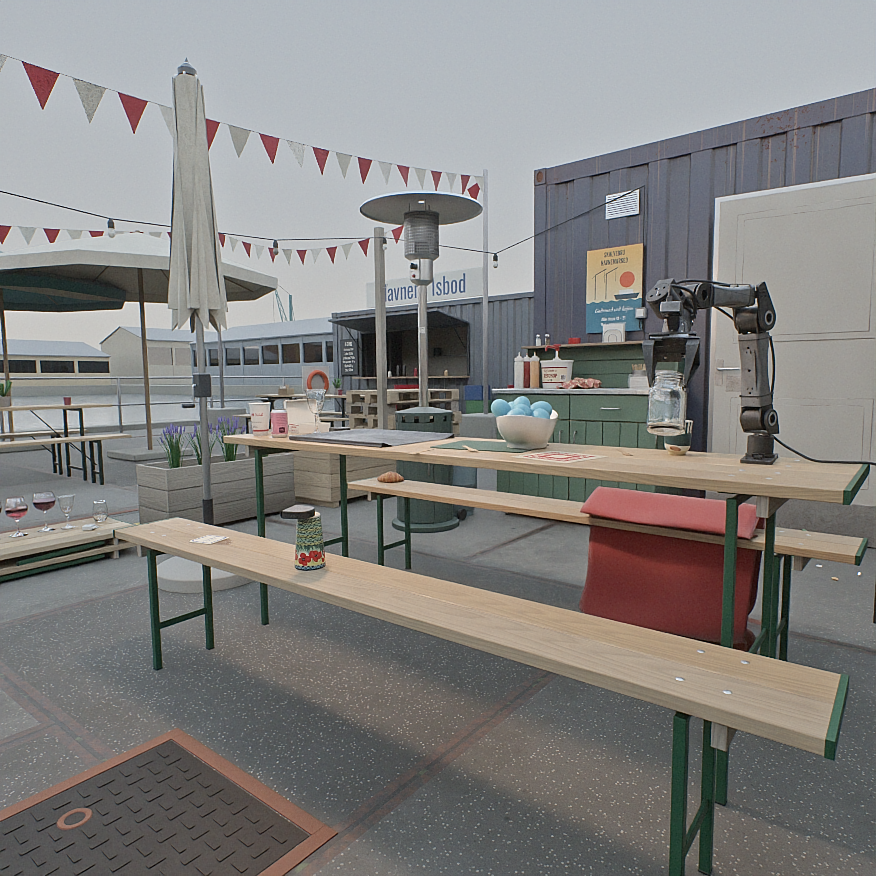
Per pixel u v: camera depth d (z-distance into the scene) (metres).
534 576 3.121
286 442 2.323
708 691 1.042
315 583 1.617
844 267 3.499
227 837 1.358
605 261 4.451
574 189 4.555
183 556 1.951
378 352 5.822
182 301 2.957
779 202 3.649
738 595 2.067
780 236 3.657
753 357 1.612
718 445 3.952
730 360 3.870
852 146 3.502
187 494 4.018
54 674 2.127
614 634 1.277
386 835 1.360
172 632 2.472
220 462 4.619
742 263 3.781
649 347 1.396
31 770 1.602
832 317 3.551
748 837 1.343
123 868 1.274
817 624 2.484
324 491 4.839
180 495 3.980
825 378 3.601
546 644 1.233
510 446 2.010
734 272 3.813
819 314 3.585
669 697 1.039
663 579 2.227
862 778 1.535
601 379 4.503
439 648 2.300
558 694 1.957
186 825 1.393
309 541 1.723
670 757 1.628
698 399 4.137
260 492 2.480
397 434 2.520
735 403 3.872
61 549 3.433
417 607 1.439
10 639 2.421
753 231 3.732
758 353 1.602
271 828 1.384
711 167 3.969
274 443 2.369
